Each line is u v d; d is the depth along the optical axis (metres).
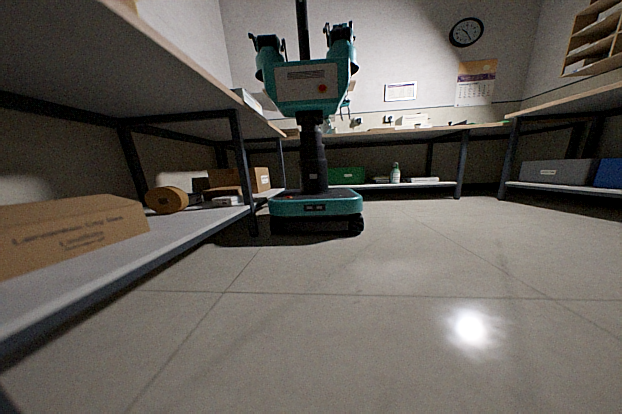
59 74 0.495
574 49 1.340
